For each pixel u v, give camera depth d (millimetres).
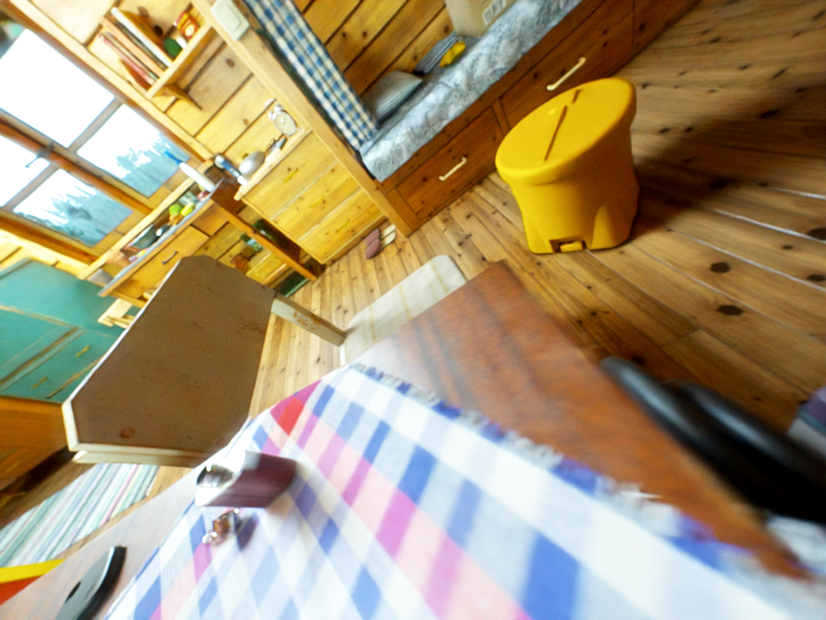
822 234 753
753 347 695
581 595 116
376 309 818
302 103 1295
